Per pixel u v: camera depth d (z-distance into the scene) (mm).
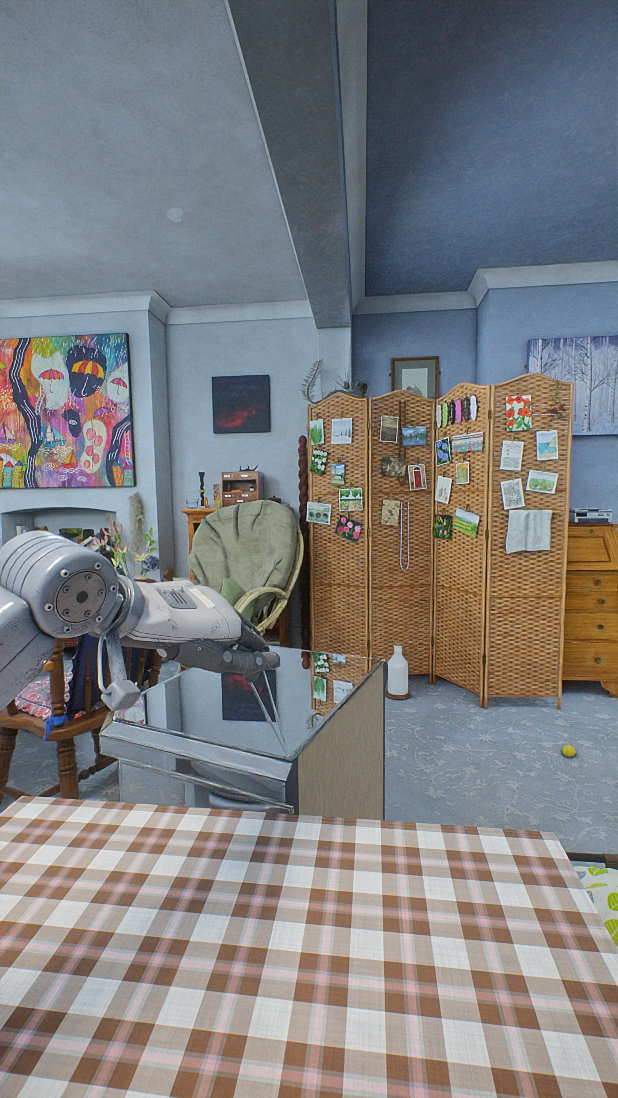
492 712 2706
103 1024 440
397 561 3017
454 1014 444
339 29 1402
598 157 2057
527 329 3126
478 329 3408
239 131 1885
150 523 3546
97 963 498
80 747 2380
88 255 2815
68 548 415
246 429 3672
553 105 1780
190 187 2217
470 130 1896
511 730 2494
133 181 2171
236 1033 431
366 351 3551
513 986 469
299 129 1470
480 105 1776
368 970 487
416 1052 414
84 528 3995
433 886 591
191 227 2541
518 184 2227
